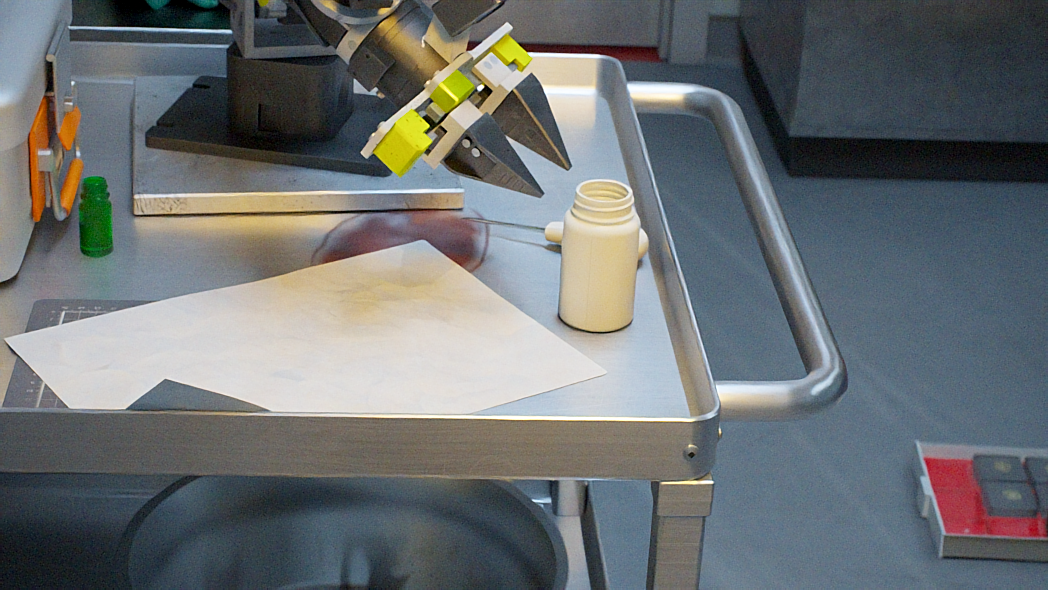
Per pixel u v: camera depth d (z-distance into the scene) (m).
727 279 3.499
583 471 1.204
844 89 3.752
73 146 1.571
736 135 1.588
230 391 1.252
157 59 1.689
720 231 3.667
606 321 1.343
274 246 1.437
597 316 1.341
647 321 1.366
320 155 1.515
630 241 1.327
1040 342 3.354
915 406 3.148
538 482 1.878
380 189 1.490
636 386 1.288
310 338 1.316
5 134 1.308
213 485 1.684
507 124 1.361
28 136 1.373
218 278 1.389
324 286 1.383
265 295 1.366
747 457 2.992
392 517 1.738
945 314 3.425
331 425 1.181
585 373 1.299
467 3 1.295
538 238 1.469
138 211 1.465
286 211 1.483
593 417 1.191
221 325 1.325
